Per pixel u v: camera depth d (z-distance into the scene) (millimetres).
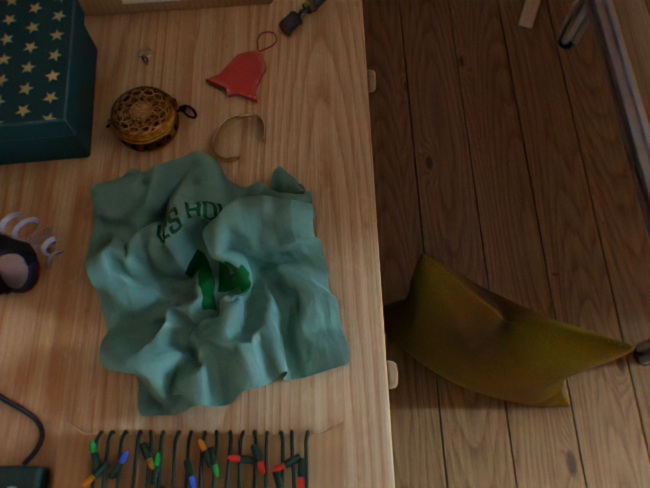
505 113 1592
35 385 559
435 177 1516
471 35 1694
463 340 1051
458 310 1004
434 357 1155
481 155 1541
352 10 737
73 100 607
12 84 593
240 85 684
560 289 1401
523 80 1634
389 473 530
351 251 613
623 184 1510
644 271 1419
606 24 1426
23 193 637
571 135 1566
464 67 1650
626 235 1455
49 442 540
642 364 1326
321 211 630
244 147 660
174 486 501
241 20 731
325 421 547
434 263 950
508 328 1026
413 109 1596
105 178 645
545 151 1547
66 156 647
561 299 1391
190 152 658
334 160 654
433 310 1030
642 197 1278
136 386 559
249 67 695
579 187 1506
